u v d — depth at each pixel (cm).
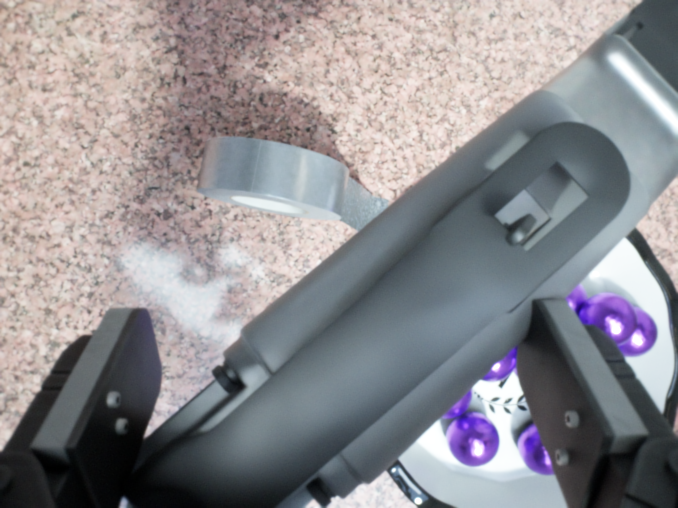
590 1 50.8
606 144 10.5
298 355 9.9
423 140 48.0
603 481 8.5
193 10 45.5
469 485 45.5
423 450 45.9
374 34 47.7
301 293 11.0
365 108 47.3
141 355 10.9
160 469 9.6
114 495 9.4
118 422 9.6
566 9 50.4
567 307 10.8
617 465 8.1
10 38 43.3
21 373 42.6
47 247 43.2
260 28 46.2
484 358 11.0
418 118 48.0
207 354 44.8
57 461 8.2
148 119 44.7
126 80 44.5
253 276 45.5
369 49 47.6
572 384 9.3
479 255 10.2
